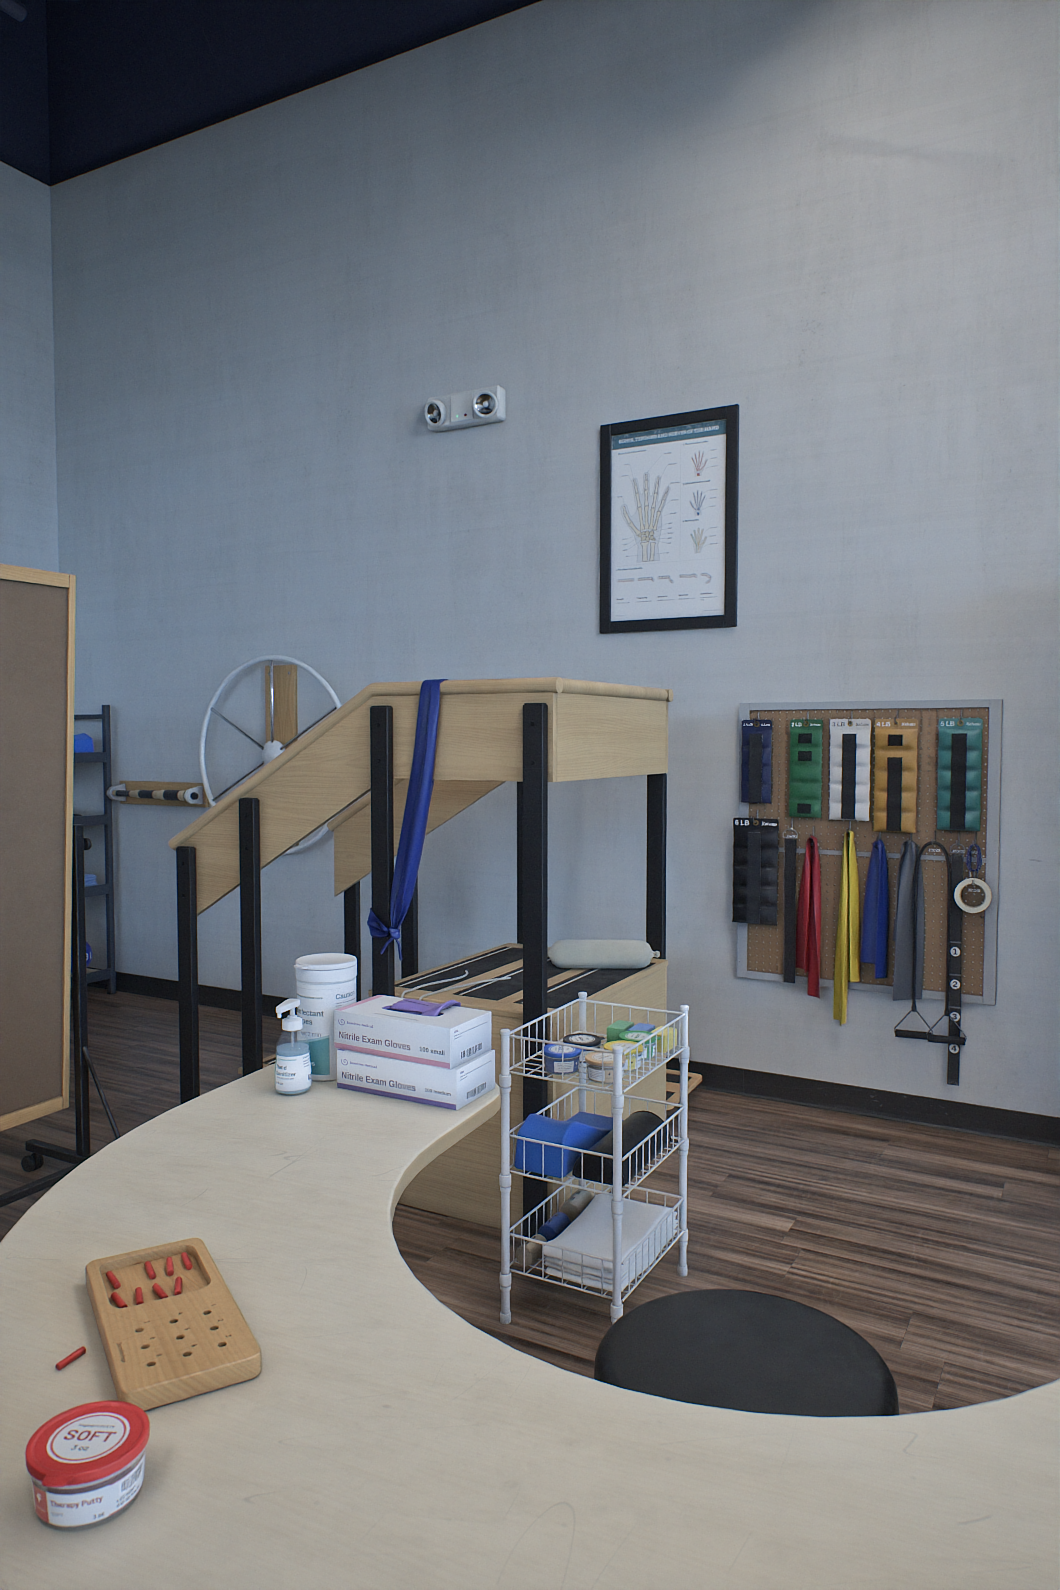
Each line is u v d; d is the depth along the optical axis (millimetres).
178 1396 954
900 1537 794
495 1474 862
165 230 5190
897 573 3621
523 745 2740
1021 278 3398
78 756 5301
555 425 4219
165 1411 943
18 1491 843
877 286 3610
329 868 4875
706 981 4019
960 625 3532
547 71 4166
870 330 3628
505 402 4323
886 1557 775
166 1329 1031
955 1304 2505
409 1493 841
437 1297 2536
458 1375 996
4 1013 2948
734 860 3884
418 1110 1701
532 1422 928
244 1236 1272
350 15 4605
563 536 4224
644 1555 777
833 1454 886
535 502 4278
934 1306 2496
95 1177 1443
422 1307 1114
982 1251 2762
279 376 4887
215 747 5185
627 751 3147
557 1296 2540
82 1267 1198
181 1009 3384
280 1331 1069
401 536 4600
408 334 4535
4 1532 799
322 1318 1093
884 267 3597
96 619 5552
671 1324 1430
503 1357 1025
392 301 4567
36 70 5490
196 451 5157
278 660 4864
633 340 4044
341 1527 804
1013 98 3386
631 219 4026
